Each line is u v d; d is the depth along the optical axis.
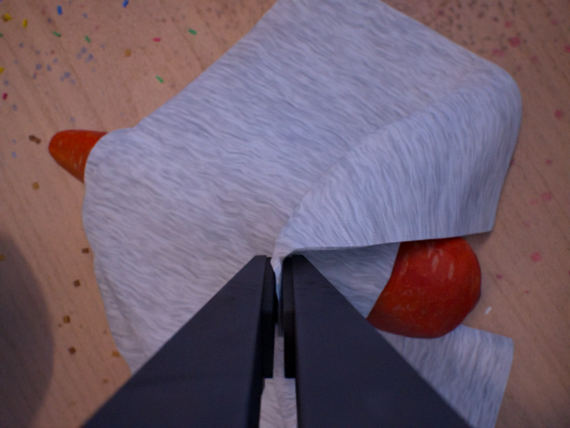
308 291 0.089
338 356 0.064
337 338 0.069
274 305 0.103
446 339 0.173
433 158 0.140
